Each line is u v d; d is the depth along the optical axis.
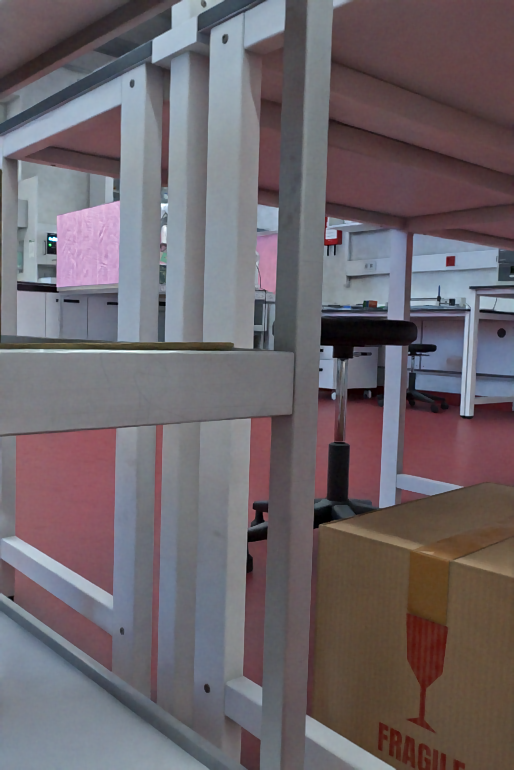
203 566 0.841
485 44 0.830
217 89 0.799
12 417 0.360
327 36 0.487
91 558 1.674
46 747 0.621
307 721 0.737
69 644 0.793
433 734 0.787
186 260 0.871
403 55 0.870
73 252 5.522
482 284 5.610
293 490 0.499
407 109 0.988
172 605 0.905
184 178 0.863
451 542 0.836
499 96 1.005
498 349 5.434
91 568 1.605
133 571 0.966
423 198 1.753
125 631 0.986
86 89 1.032
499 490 1.137
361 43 0.838
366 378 6.158
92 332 6.254
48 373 0.371
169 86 0.943
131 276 0.952
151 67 0.921
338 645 0.878
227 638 0.815
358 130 1.178
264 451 3.274
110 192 6.861
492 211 1.832
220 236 0.801
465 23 0.777
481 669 0.744
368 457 3.200
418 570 0.793
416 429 4.240
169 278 0.893
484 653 0.741
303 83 0.480
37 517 2.019
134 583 0.965
